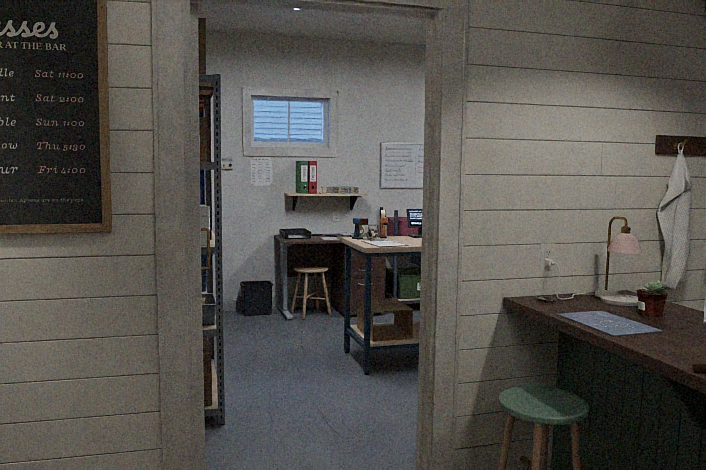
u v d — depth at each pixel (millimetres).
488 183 2462
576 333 2074
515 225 2517
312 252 6156
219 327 3377
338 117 6244
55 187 2018
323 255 6190
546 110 2499
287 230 6172
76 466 2144
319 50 6116
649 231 2707
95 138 2036
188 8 2129
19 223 1999
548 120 2506
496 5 2389
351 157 6327
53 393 2097
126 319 2138
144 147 2092
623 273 2696
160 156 2096
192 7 2208
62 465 2130
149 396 2188
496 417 2594
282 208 6189
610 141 2599
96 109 2026
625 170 2636
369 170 6395
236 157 6010
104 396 2145
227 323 5652
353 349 4902
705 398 1846
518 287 2553
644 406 2146
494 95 2428
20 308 2039
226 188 6016
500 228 2499
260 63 5973
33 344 2062
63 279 2067
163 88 2074
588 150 2574
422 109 6481
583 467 2480
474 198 2453
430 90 2406
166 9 2048
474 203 2455
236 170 6023
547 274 2585
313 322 5728
